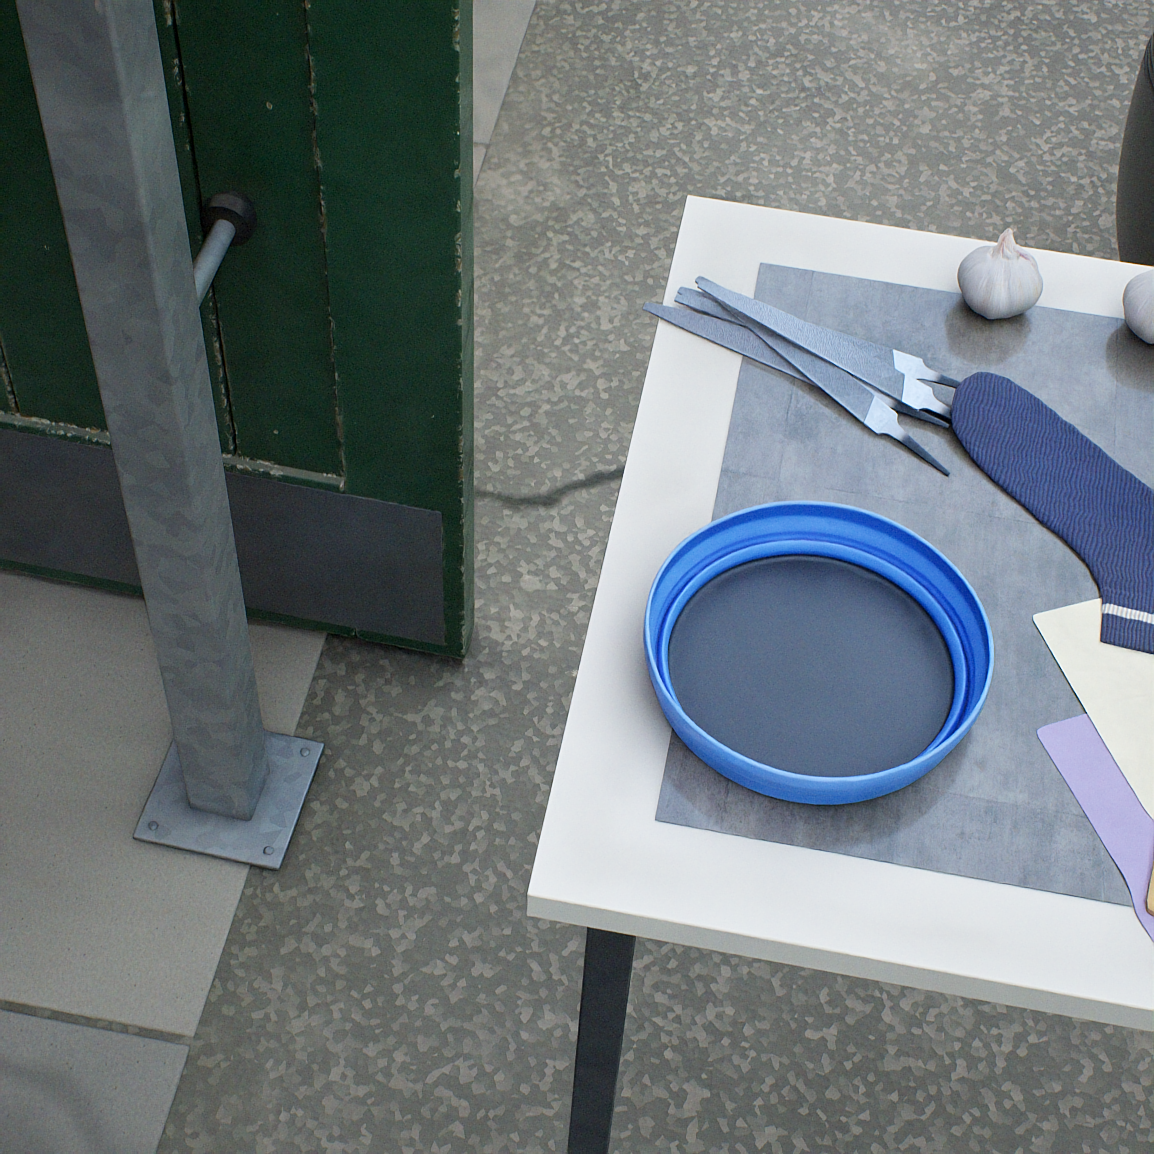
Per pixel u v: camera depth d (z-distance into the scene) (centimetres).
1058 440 115.8
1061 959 95.6
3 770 186.5
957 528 111.9
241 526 185.3
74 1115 166.0
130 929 176.9
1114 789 101.5
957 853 98.9
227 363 169.8
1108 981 95.0
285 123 147.7
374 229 152.7
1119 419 117.5
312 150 149.2
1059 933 96.5
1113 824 100.2
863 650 105.7
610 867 97.7
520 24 259.0
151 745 188.8
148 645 196.0
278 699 192.6
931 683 104.8
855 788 97.8
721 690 103.9
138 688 192.8
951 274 124.8
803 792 98.3
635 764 101.5
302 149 149.3
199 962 175.2
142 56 119.6
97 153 122.3
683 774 101.1
